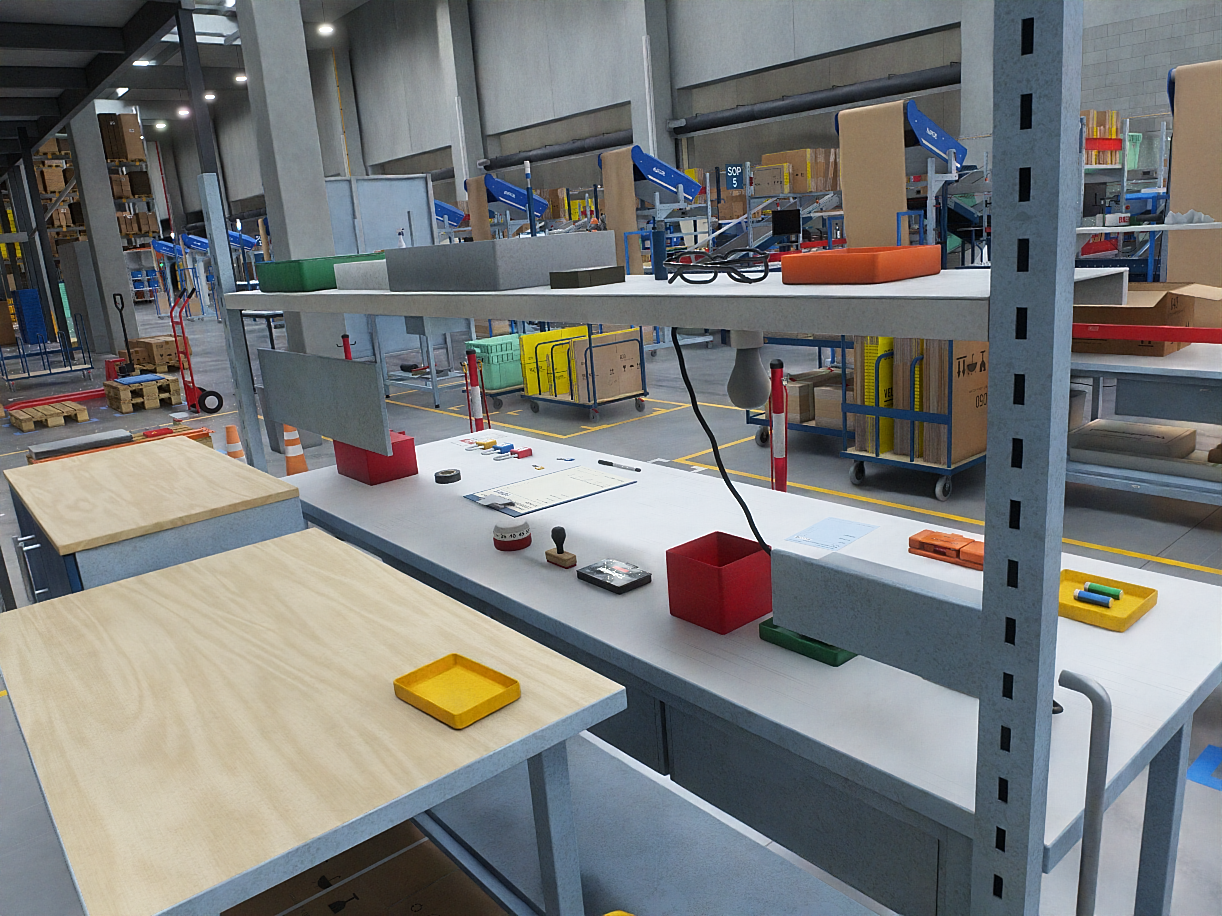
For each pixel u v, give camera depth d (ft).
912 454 14.863
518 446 7.989
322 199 28.368
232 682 3.937
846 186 25.557
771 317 2.763
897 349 14.999
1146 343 13.121
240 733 3.504
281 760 3.293
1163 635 3.675
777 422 10.957
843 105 64.123
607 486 6.475
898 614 2.892
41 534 6.080
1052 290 2.089
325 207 28.468
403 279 4.729
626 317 3.288
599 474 6.811
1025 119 2.136
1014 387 2.219
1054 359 2.128
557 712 3.485
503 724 3.429
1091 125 26.371
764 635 3.924
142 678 4.038
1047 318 2.112
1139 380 12.800
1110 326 12.618
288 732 3.486
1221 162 18.524
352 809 2.970
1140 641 3.644
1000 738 2.461
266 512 6.044
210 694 3.841
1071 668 3.484
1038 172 2.053
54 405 30.808
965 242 47.869
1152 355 13.096
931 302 2.337
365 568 5.234
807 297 2.642
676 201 33.890
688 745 4.158
